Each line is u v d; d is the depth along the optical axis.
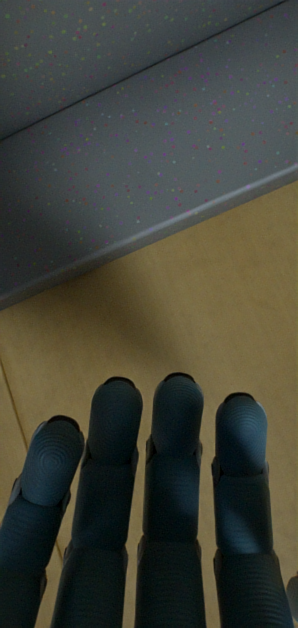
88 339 0.249
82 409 0.244
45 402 0.249
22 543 0.100
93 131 0.241
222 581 0.113
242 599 0.105
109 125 0.239
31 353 0.254
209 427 0.230
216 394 0.231
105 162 0.237
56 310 0.255
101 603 0.101
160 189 0.228
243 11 0.229
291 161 0.217
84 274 0.255
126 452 0.117
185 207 0.224
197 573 0.115
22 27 0.194
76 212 0.236
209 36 0.237
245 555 0.115
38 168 0.244
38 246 0.237
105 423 0.111
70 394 0.247
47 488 0.100
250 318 0.233
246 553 0.115
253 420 0.114
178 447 0.122
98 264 0.242
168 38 0.228
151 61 0.239
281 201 0.239
